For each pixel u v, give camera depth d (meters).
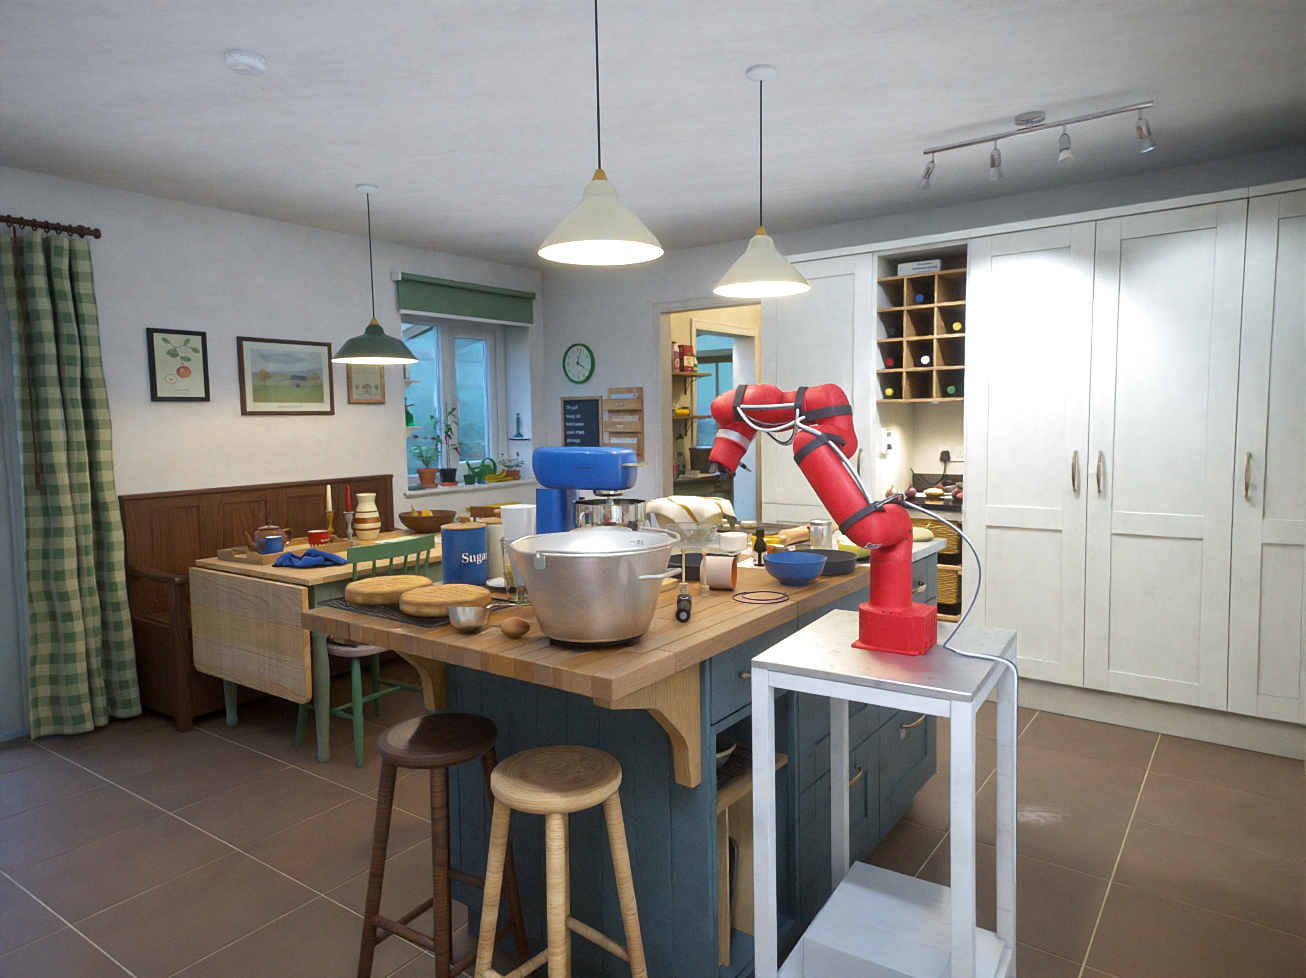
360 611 1.823
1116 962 2.096
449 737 1.862
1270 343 3.184
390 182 3.769
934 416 4.492
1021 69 2.661
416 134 3.141
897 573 1.645
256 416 4.405
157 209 4.000
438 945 1.760
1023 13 2.292
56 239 3.546
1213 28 2.433
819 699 2.119
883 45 2.456
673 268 5.403
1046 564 3.691
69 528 3.593
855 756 2.302
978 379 3.792
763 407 1.763
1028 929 2.221
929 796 2.965
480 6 2.183
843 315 4.151
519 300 5.872
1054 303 3.598
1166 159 3.683
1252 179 3.650
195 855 2.669
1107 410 3.505
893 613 1.636
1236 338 3.241
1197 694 3.400
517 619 1.635
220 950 2.196
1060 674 3.686
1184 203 3.297
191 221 4.122
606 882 1.868
